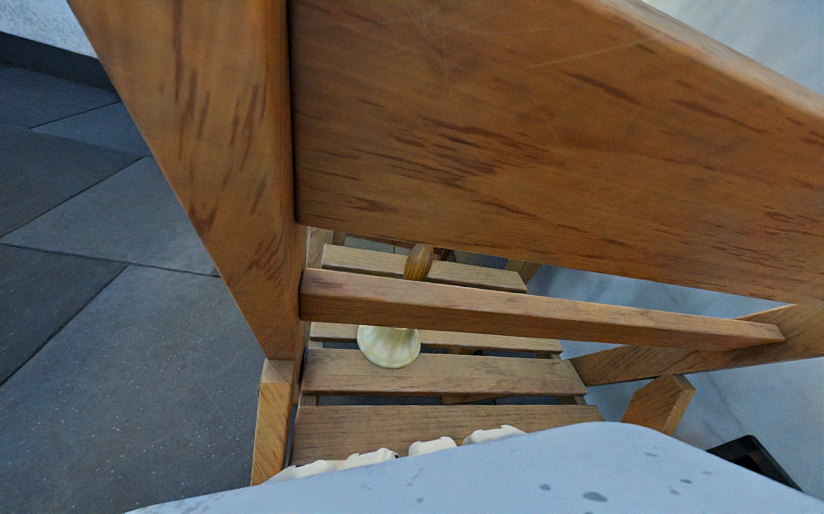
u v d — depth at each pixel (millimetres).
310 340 342
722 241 98
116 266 846
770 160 67
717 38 463
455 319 168
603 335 207
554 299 176
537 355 464
